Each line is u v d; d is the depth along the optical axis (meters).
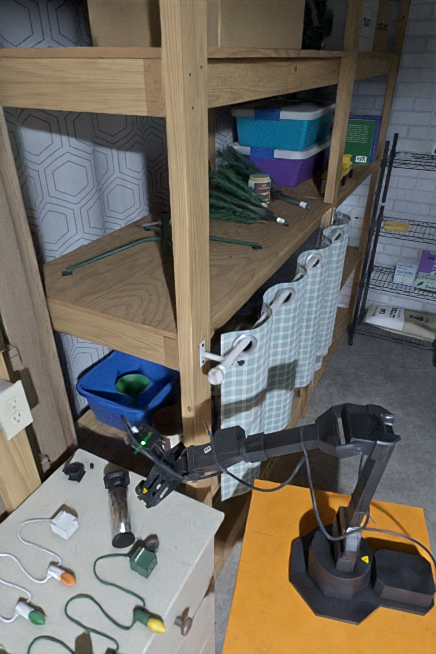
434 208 2.888
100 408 1.594
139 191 1.818
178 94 0.753
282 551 1.033
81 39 1.450
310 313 1.666
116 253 1.430
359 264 3.175
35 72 0.866
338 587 0.914
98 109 0.840
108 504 1.103
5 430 0.941
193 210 0.873
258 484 1.194
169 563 0.975
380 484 2.177
